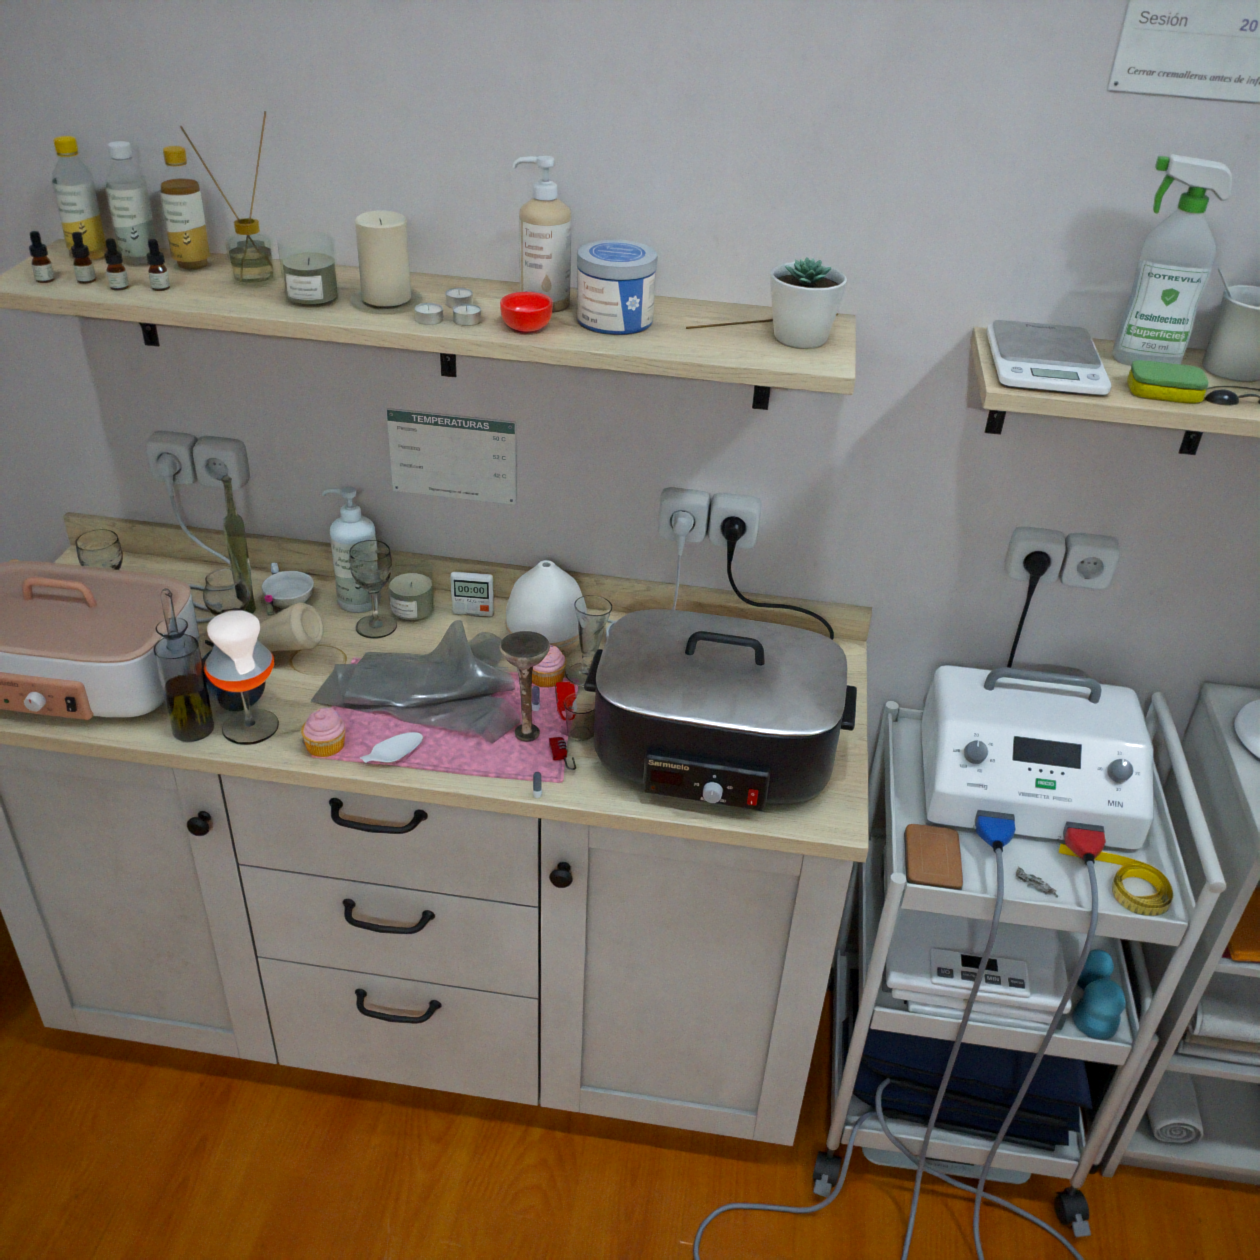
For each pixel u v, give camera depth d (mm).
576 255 1782
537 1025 2070
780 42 1582
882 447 1885
